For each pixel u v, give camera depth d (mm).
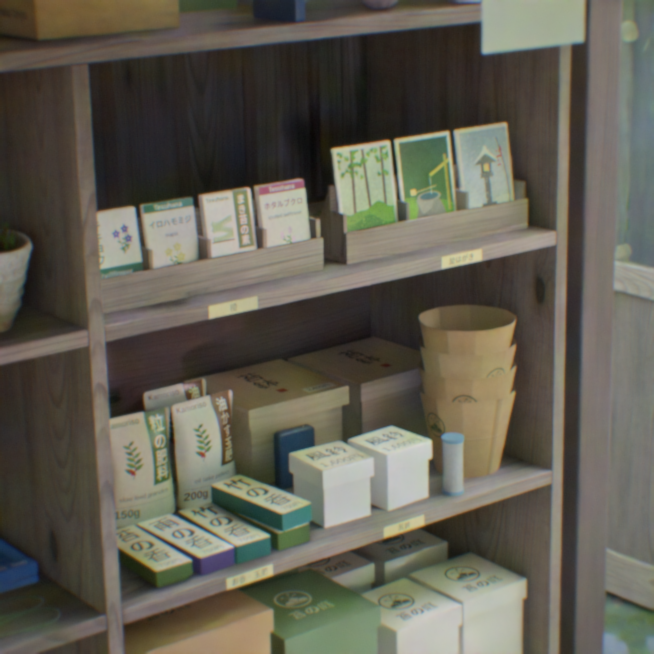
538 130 2465
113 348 2578
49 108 1991
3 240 1984
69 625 2098
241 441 2540
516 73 2480
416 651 2534
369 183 2331
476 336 2471
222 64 2626
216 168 2661
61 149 1986
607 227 2517
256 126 2691
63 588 2204
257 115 2688
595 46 2420
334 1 2401
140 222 2124
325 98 2764
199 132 2626
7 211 2134
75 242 2002
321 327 2822
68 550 2178
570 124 2469
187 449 2435
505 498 2683
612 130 2479
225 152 2665
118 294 2084
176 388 2511
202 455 2445
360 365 2695
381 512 2433
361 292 2860
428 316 2583
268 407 2511
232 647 2298
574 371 2561
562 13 461
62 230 2023
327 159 2794
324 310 2819
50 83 1977
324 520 2379
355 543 2361
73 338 2008
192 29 2074
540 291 2527
